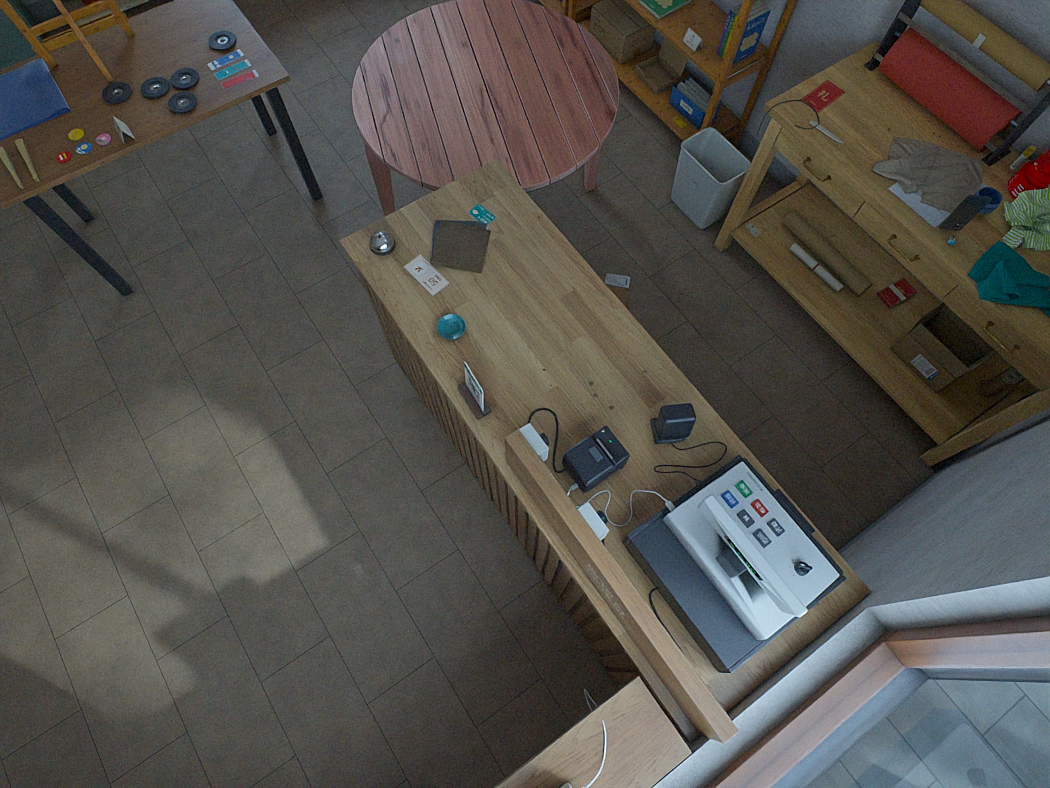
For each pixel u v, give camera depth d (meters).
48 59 2.573
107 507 2.674
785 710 1.483
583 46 2.684
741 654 1.506
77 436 2.795
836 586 1.567
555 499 1.551
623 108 3.553
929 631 1.362
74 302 3.057
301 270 3.132
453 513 2.670
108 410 2.843
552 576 2.210
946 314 2.680
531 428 1.629
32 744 2.335
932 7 2.164
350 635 2.484
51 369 2.919
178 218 3.250
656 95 3.402
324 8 3.857
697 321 3.031
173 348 2.964
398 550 2.610
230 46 2.655
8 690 2.404
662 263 3.157
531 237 2.093
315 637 2.480
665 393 1.880
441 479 2.727
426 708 2.386
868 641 1.542
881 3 2.428
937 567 1.485
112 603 2.526
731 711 1.548
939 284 2.229
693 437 1.827
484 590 2.551
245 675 2.427
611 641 1.844
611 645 1.888
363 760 2.319
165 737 2.345
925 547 1.723
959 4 2.115
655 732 1.464
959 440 2.528
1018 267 2.073
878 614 1.544
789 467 2.754
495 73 2.621
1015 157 2.285
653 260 3.163
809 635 1.622
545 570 2.413
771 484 1.774
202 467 2.743
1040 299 2.025
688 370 2.931
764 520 1.589
